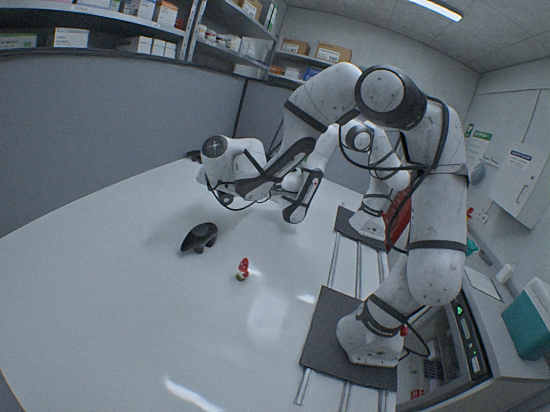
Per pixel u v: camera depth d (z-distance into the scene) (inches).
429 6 42.46
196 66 39.06
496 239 44.19
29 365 7.11
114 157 31.43
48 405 5.64
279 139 66.15
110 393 9.45
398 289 15.20
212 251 27.61
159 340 15.35
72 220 22.87
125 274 19.94
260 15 59.63
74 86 19.05
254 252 29.74
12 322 8.74
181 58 37.50
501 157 50.24
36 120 15.82
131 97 29.37
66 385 7.95
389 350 16.33
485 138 62.07
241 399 12.85
